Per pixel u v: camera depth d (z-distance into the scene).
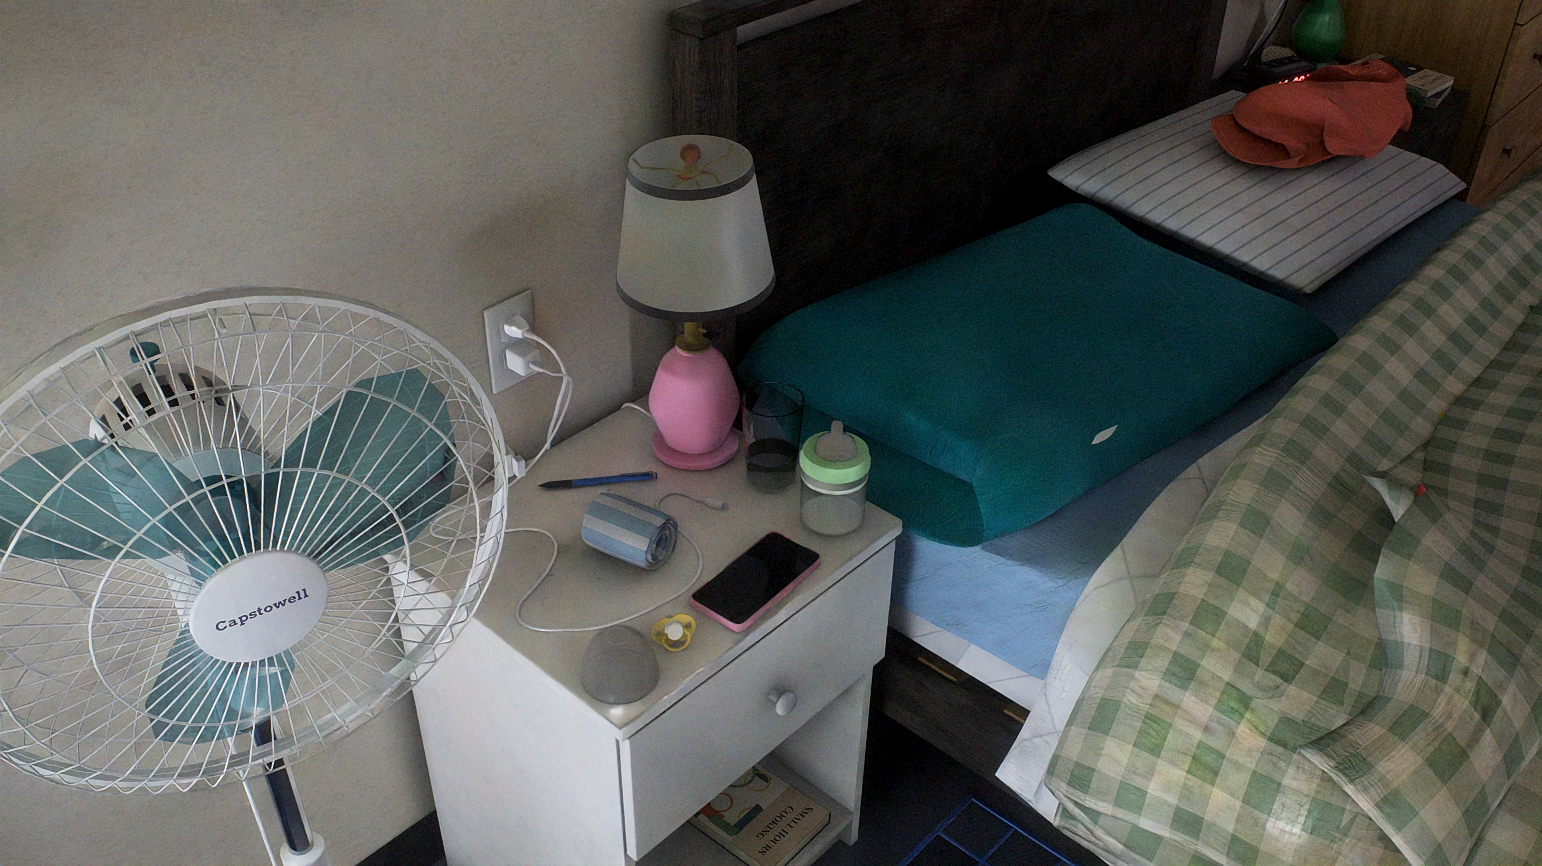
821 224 1.892
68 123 1.118
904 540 1.697
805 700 1.608
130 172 1.177
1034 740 1.467
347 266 1.393
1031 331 1.722
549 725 1.462
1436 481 1.430
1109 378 1.669
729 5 1.568
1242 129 2.176
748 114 1.682
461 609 1.119
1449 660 1.152
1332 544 1.345
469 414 1.611
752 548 1.543
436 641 1.066
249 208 1.280
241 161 1.254
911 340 1.709
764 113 1.704
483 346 1.583
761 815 1.869
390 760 1.757
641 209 1.471
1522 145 3.176
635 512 1.507
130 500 0.834
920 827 1.978
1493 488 1.410
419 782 1.819
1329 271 1.999
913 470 1.687
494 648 1.475
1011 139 2.188
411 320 1.486
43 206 1.131
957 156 2.086
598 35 1.518
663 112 1.647
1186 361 1.722
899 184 1.998
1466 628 1.165
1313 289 1.965
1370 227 2.102
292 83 1.260
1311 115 2.189
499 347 1.595
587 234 1.635
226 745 1.533
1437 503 1.290
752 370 1.784
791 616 1.501
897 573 1.732
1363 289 2.115
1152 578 1.449
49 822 1.390
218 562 0.890
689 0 1.601
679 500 1.628
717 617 1.455
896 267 2.085
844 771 1.876
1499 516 1.363
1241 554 1.326
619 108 1.589
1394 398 1.547
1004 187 2.234
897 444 1.660
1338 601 1.307
